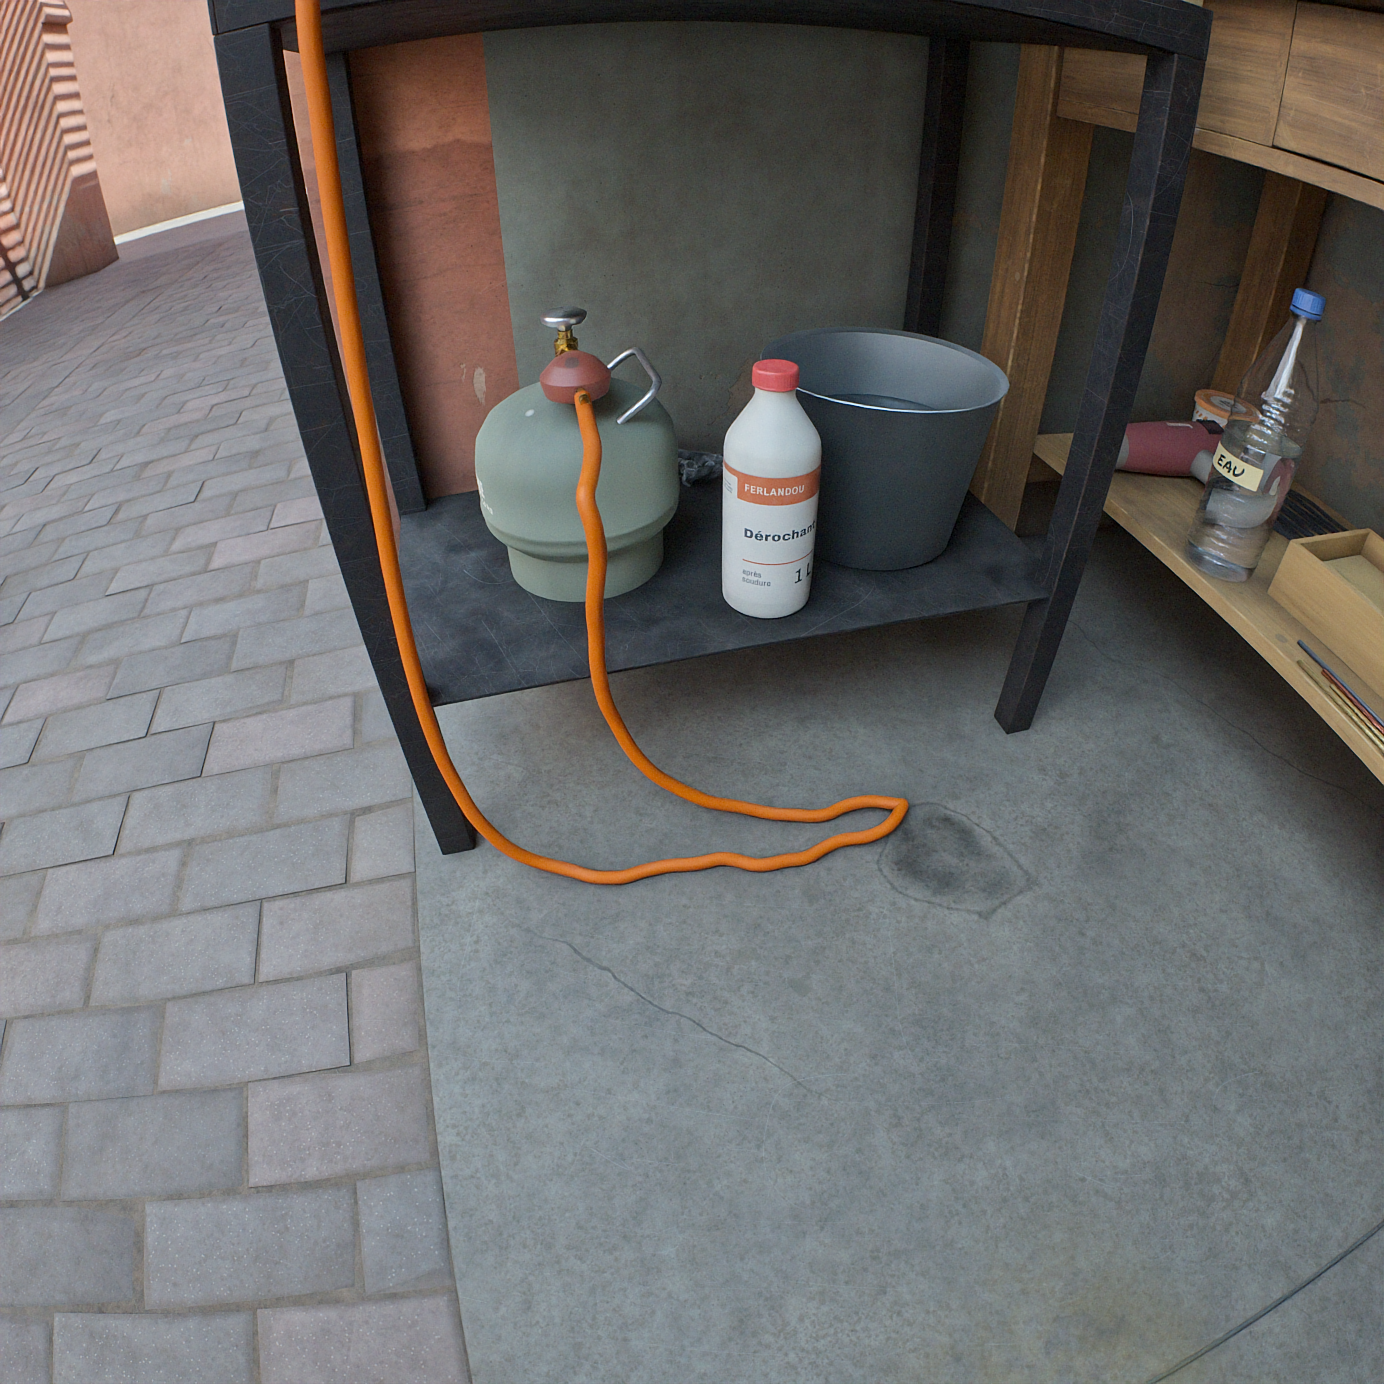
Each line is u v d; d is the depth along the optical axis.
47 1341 0.437
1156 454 0.901
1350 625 0.660
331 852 0.827
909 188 0.846
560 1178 0.591
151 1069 0.636
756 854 0.828
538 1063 0.664
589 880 0.794
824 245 0.877
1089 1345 0.474
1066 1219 0.550
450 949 0.745
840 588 0.811
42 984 0.685
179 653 1.084
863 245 0.887
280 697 1.011
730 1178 0.593
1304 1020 0.654
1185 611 1.137
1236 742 0.932
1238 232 0.959
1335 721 0.632
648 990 0.717
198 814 0.863
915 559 0.827
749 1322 0.509
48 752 0.936
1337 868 0.782
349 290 0.429
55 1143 0.567
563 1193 0.582
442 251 0.775
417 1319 0.503
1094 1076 0.639
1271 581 0.779
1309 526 0.871
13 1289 0.459
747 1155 0.606
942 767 0.911
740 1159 0.604
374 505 0.535
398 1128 0.618
